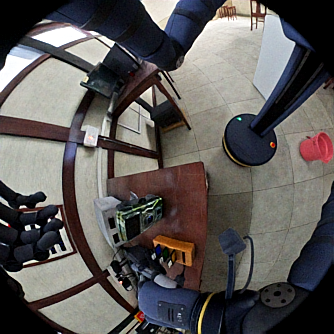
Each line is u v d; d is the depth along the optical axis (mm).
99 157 503
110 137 587
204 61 724
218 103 757
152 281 60
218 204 785
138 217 141
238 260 463
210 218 818
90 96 389
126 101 478
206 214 155
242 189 638
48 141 203
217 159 821
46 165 199
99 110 499
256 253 353
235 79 529
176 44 61
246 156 464
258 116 279
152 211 180
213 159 849
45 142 187
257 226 458
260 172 521
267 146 344
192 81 935
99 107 495
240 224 591
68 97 251
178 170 199
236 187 681
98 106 485
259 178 526
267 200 442
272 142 311
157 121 1020
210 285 522
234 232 54
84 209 360
